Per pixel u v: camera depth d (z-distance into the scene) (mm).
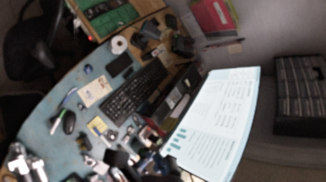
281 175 274
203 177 262
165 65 770
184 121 480
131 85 608
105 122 531
